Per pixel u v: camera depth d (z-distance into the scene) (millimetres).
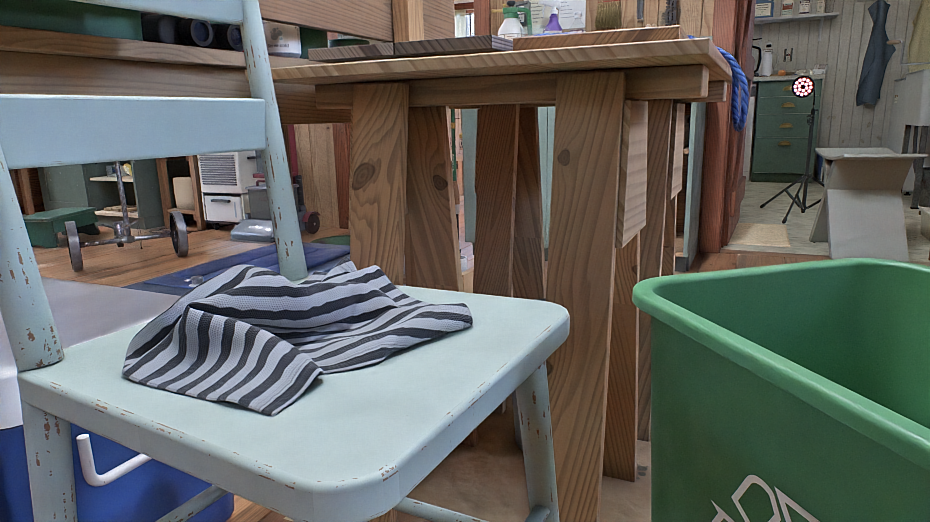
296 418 410
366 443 376
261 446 376
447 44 849
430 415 410
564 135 788
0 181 484
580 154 781
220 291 530
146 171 3811
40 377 487
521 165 1471
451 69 732
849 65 5550
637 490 1073
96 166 3982
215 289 530
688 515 496
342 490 335
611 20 2790
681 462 496
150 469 868
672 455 508
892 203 2674
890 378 596
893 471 305
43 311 506
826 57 5610
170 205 3872
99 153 563
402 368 488
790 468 375
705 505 470
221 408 427
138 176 3764
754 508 414
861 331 605
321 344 533
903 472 300
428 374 475
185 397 445
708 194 2801
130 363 504
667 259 1405
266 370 458
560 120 789
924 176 3941
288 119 1093
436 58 735
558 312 616
